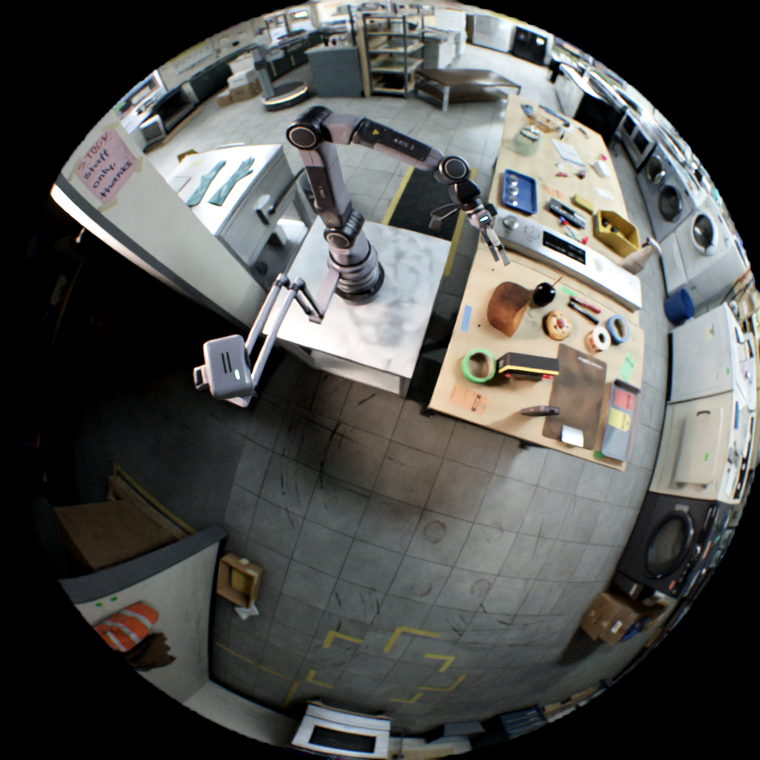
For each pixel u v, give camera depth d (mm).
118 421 1839
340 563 1620
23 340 1376
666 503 1237
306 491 1706
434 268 1093
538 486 1641
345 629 1523
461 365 880
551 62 2079
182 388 1850
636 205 1993
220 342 411
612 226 990
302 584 1598
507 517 1621
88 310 1555
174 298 1620
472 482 1672
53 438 1556
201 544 1353
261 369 572
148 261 618
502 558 1573
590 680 1046
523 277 920
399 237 1123
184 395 1840
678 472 1221
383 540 1637
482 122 2205
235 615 1547
